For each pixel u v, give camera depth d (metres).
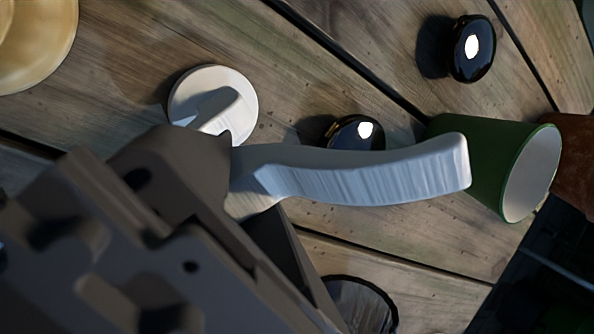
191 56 0.190
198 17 0.185
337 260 0.312
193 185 0.059
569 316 2.268
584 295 2.556
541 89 0.389
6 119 0.155
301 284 0.089
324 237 0.308
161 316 0.051
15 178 0.166
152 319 0.051
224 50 0.198
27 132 0.162
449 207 0.373
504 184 0.230
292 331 0.058
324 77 0.237
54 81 0.161
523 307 2.505
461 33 0.251
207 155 0.081
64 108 0.167
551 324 2.302
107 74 0.172
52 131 0.168
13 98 0.154
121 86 0.178
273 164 0.116
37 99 0.160
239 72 0.207
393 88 0.272
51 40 0.145
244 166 0.120
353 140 0.230
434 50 0.279
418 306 0.419
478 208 0.406
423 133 0.307
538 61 0.367
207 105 0.185
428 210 0.355
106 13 0.162
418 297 0.411
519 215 0.270
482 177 0.249
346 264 0.320
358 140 0.232
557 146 0.260
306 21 0.218
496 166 0.238
